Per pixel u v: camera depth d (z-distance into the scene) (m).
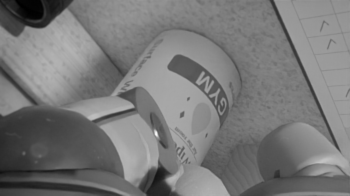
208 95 0.431
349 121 0.455
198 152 0.422
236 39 0.438
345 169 0.153
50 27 0.482
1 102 0.471
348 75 0.409
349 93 0.425
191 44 0.441
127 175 0.081
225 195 0.122
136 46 0.506
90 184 0.060
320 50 0.400
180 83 0.417
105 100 0.089
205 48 0.443
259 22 0.410
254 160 0.544
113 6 0.470
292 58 0.428
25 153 0.063
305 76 0.435
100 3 0.474
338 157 0.150
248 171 0.536
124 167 0.080
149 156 0.093
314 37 0.391
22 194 0.056
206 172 0.122
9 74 0.460
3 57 0.442
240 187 0.524
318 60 0.409
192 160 0.415
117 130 0.082
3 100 0.475
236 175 0.540
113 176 0.064
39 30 0.472
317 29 0.383
